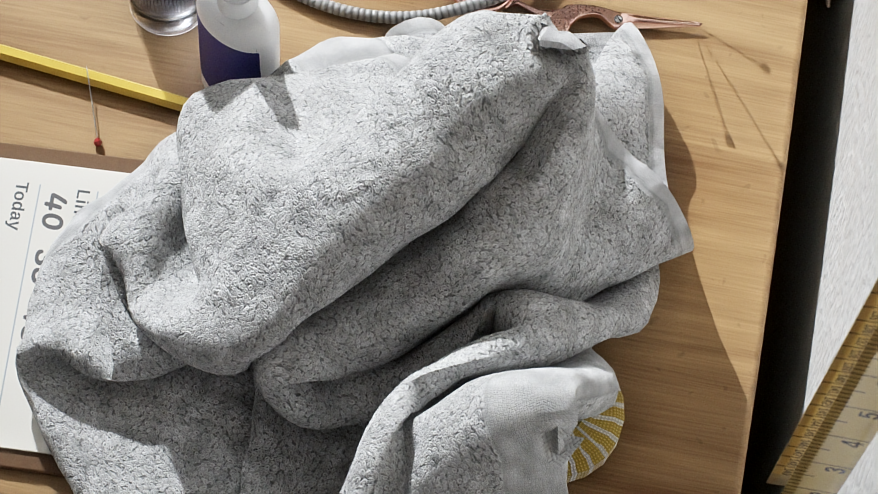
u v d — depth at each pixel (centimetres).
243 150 94.0
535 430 86.9
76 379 98.7
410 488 89.9
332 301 92.3
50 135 104.3
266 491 96.7
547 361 92.2
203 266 94.5
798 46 108.0
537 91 91.2
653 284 99.5
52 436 97.2
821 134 115.1
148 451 97.7
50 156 103.6
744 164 105.6
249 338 92.2
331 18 107.2
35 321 98.2
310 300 91.5
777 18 108.4
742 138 106.1
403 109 90.8
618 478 99.8
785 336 114.6
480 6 106.7
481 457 87.4
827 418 66.5
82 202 102.7
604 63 103.7
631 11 108.2
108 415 98.1
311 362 93.0
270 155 93.9
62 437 97.2
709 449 100.5
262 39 98.2
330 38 101.4
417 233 91.9
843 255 101.0
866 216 96.7
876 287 61.7
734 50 107.7
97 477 96.8
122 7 106.9
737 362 102.0
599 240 95.5
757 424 118.6
